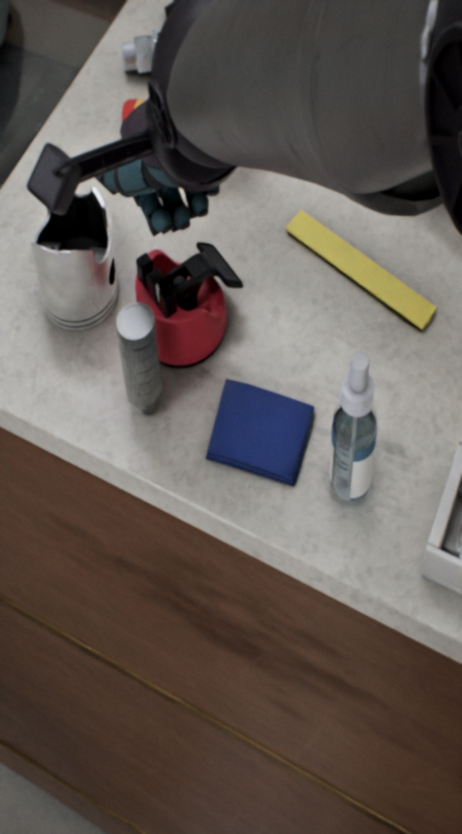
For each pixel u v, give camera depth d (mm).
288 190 918
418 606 706
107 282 831
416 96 253
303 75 335
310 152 354
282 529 742
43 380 820
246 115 414
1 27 1015
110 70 1013
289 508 750
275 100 372
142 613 928
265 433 774
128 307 746
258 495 757
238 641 867
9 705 1316
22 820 1561
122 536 851
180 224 746
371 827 978
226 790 1112
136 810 1326
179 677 979
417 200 340
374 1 278
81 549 907
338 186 346
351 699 831
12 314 857
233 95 424
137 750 1174
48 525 909
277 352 825
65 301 821
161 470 772
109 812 1385
